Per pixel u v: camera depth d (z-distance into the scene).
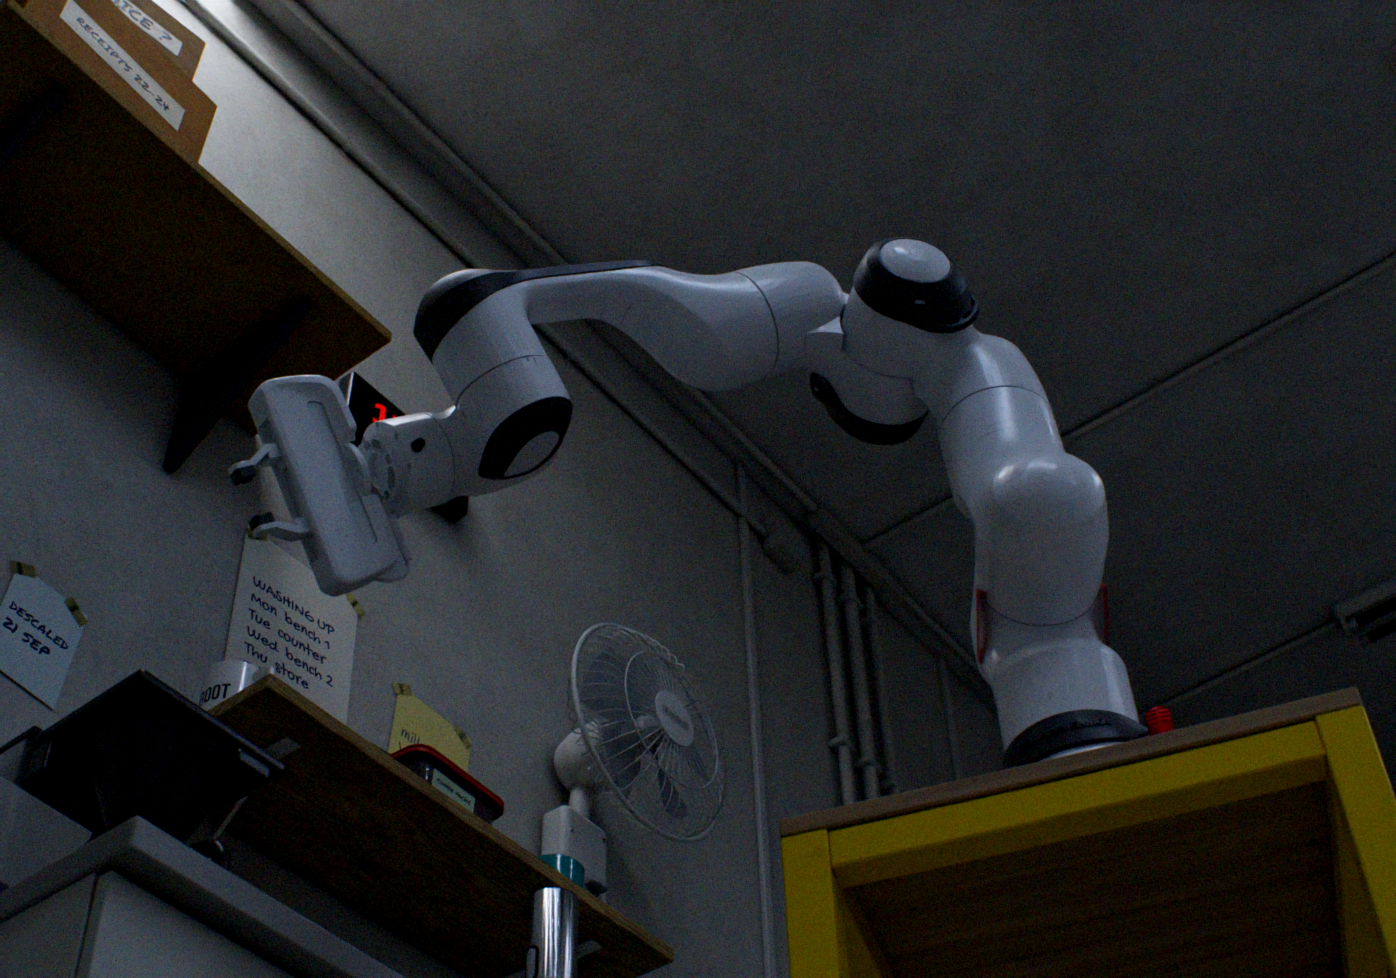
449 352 1.611
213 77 2.837
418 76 3.162
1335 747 1.110
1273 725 1.140
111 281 2.289
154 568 2.187
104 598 2.090
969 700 4.285
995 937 1.305
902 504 3.900
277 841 2.083
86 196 2.198
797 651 3.614
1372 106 3.207
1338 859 1.197
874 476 3.842
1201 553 4.017
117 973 1.196
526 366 1.598
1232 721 1.152
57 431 2.157
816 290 1.742
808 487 3.863
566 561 3.030
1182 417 3.734
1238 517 3.940
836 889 1.185
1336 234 3.409
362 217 3.019
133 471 2.239
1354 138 3.256
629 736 2.587
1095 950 1.321
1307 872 1.258
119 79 2.175
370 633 2.488
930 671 4.164
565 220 3.381
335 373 2.401
